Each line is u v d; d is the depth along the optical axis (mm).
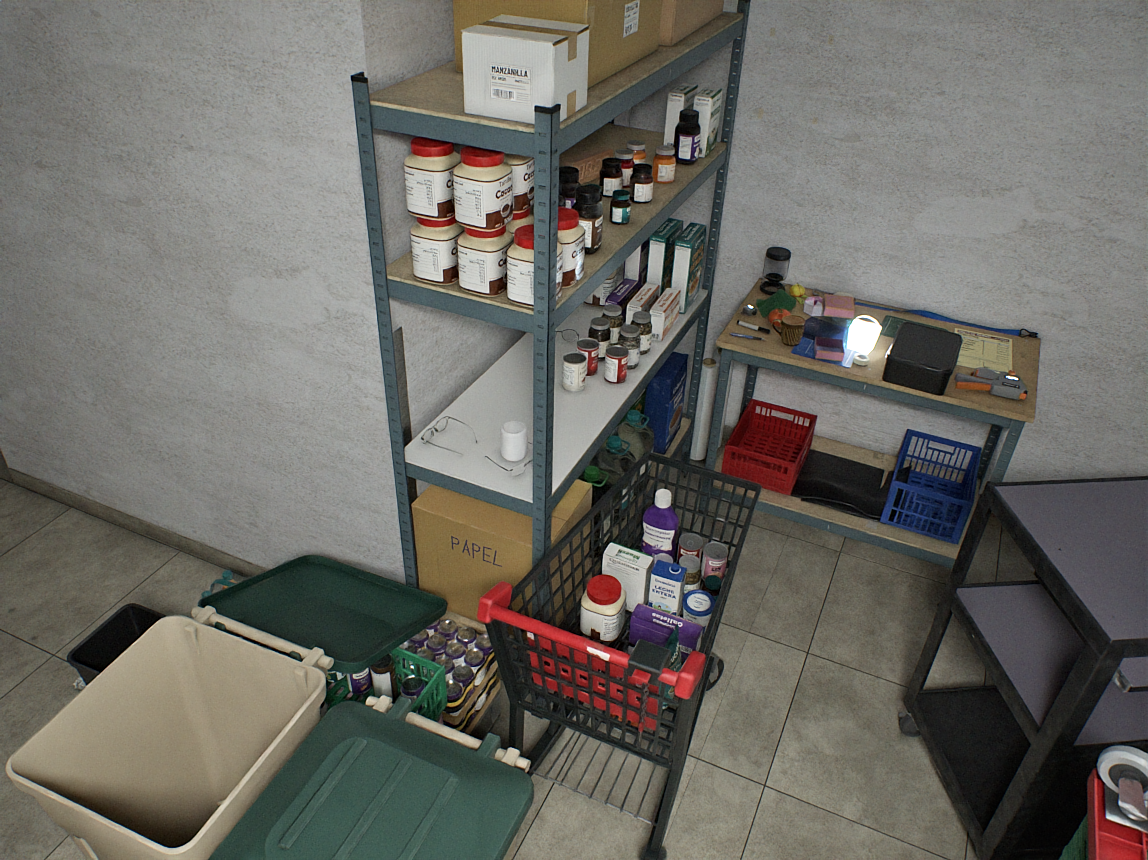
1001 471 3210
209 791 2498
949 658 3277
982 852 2483
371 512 2977
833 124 3401
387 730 1940
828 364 3270
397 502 2732
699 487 2813
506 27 1915
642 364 3102
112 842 1885
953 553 3502
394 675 2481
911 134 3304
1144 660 2037
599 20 2113
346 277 2473
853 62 3261
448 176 2090
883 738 2987
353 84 2021
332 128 2231
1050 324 3447
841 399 3991
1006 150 3200
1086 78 2989
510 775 1879
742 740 2964
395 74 2207
